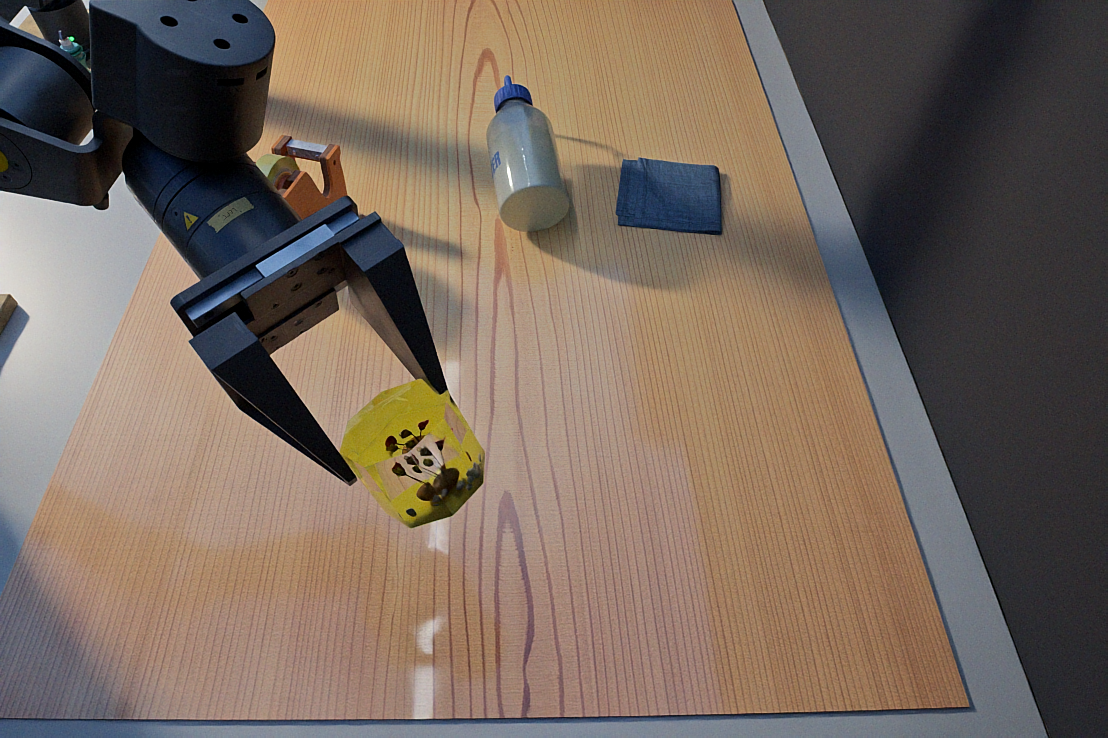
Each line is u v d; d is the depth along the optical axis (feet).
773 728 1.578
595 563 1.791
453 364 2.152
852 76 2.582
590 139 2.833
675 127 2.896
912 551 1.828
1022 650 1.672
